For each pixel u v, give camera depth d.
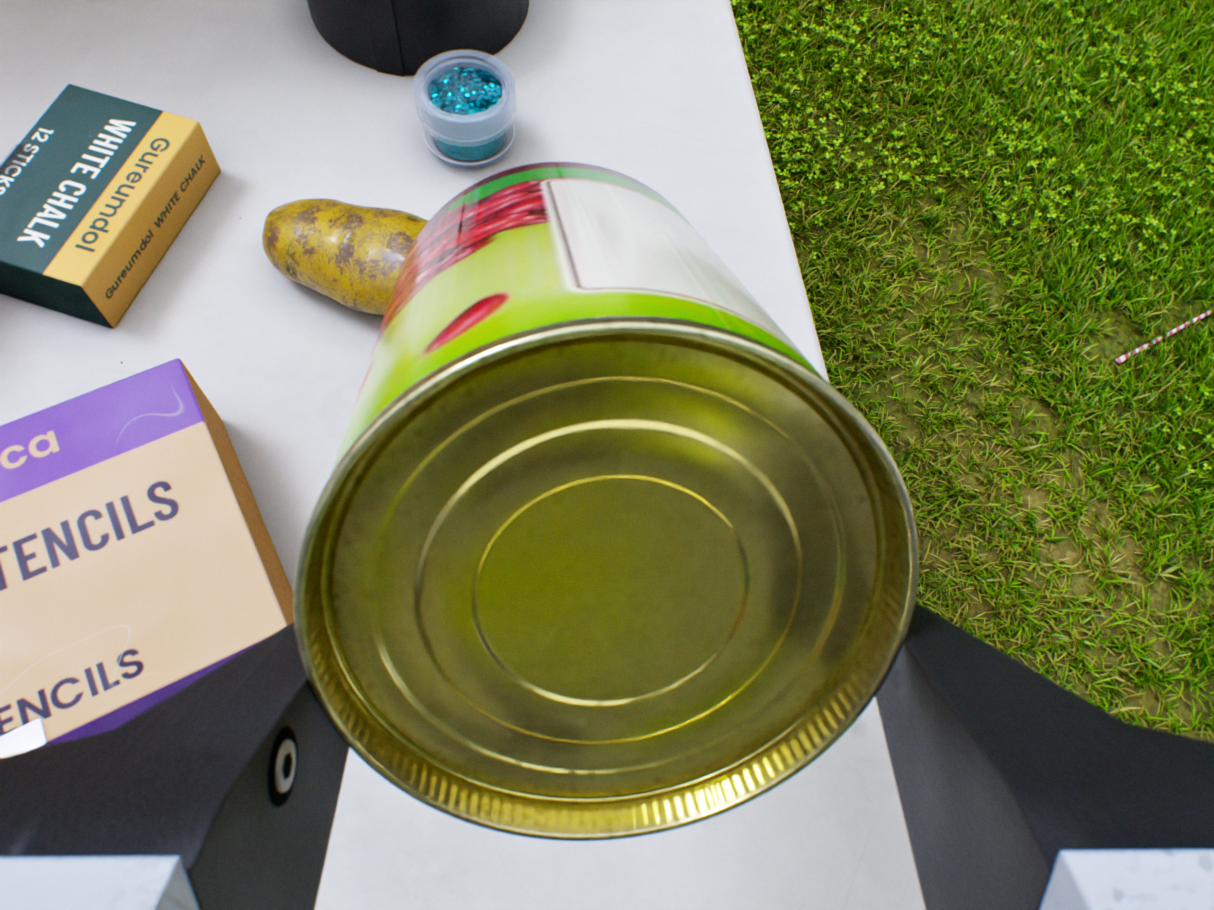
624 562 0.111
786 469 0.108
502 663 0.116
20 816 0.083
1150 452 1.199
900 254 1.327
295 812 0.103
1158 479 1.198
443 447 0.102
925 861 0.108
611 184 0.168
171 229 0.392
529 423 0.101
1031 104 1.464
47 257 0.353
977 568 1.127
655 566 0.112
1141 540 1.155
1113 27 1.562
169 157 0.378
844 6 1.558
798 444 0.106
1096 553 1.146
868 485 0.111
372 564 0.107
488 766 0.123
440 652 0.114
